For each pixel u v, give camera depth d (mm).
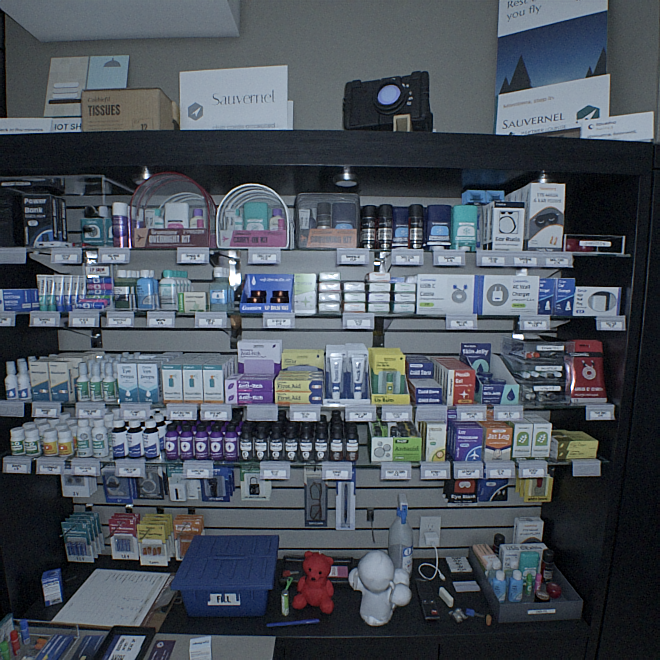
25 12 1013
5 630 951
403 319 1244
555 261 926
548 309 974
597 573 1027
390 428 1041
